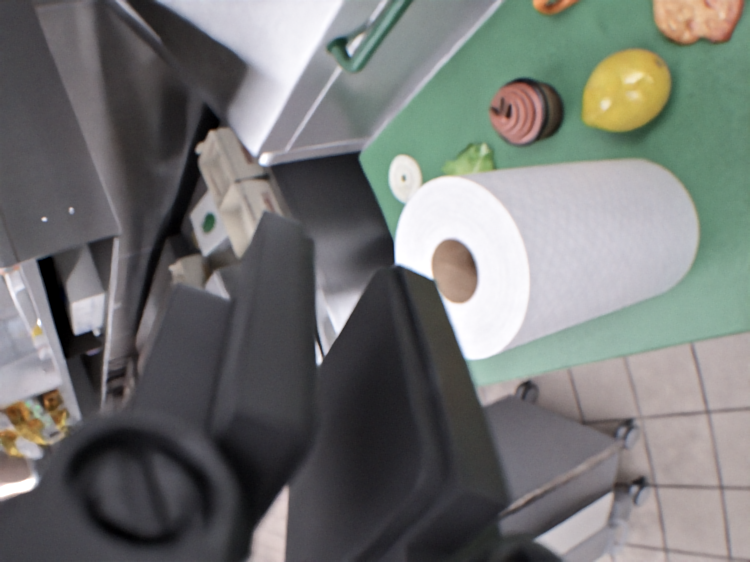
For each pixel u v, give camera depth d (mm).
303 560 59
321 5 361
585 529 1128
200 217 1300
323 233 1025
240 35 462
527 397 1537
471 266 342
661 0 226
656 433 1177
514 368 564
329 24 373
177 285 56
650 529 1286
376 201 1052
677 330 356
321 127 568
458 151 499
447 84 464
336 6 351
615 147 336
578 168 290
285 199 1007
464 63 429
